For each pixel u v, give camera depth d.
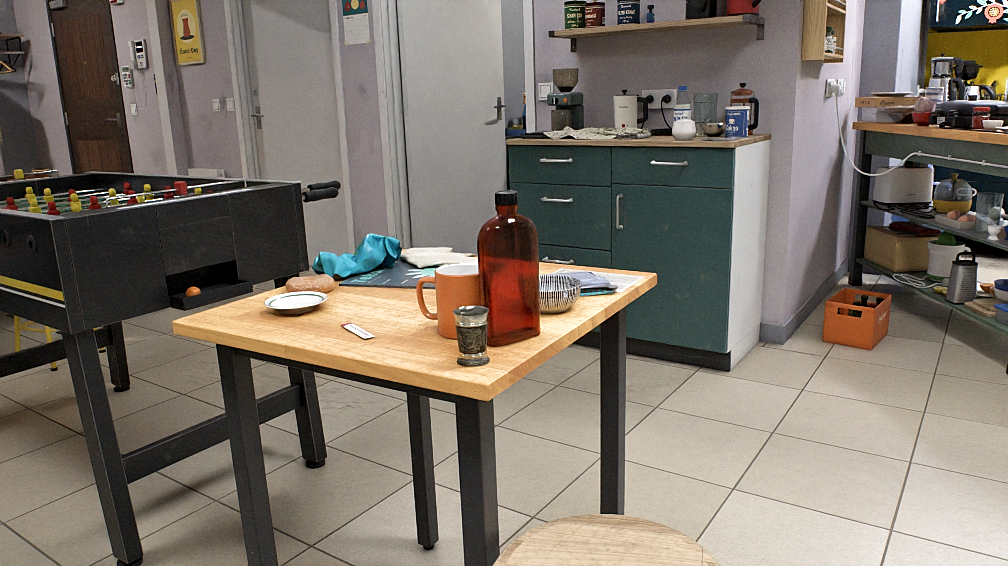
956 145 3.013
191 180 2.301
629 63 3.267
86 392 1.628
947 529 1.782
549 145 3.039
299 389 2.158
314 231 4.846
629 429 2.401
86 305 1.589
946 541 1.735
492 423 0.995
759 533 1.806
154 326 3.709
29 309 1.669
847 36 3.666
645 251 2.895
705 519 1.876
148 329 3.661
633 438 2.337
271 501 2.030
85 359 1.619
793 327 3.268
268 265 1.986
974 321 3.352
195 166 5.327
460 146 4.624
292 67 4.624
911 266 3.636
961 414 2.407
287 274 2.044
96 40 5.736
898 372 2.786
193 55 5.035
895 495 1.945
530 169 3.115
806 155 3.170
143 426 2.534
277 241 2.002
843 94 3.729
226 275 1.940
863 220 3.929
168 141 5.284
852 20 3.735
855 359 2.938
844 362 2.911
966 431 2.286
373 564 1.739
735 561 1.701
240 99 4.866
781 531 1.810
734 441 2.290
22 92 6.581
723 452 2.223
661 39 3.159
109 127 5.906
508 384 0.931
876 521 1.832
